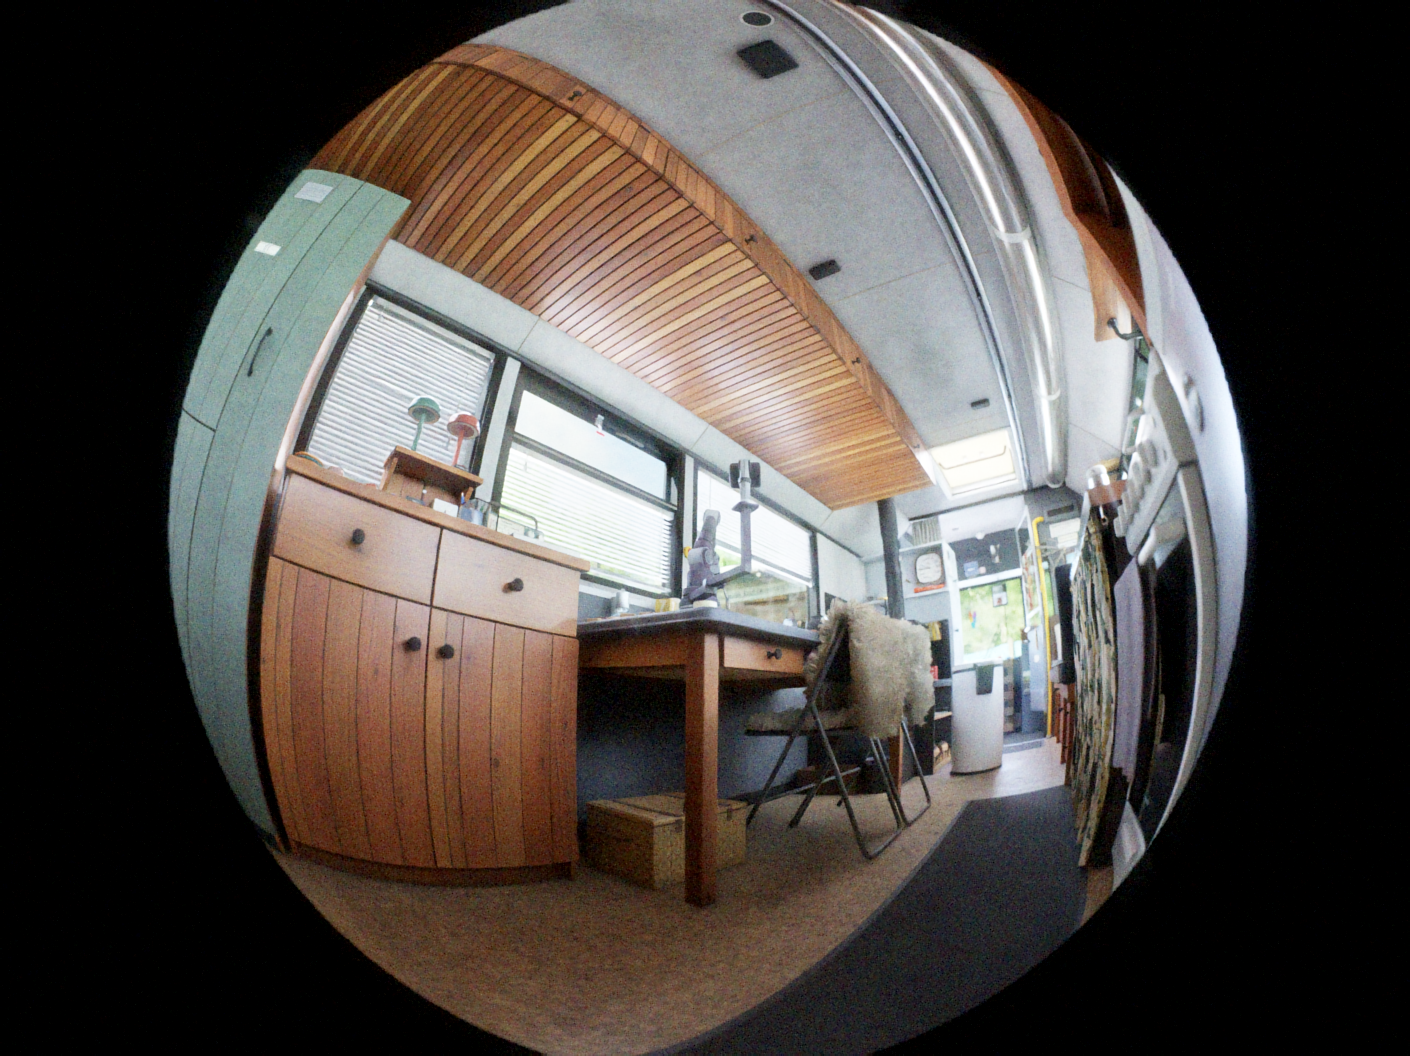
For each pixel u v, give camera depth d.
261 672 0.559
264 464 0.626
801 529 3.353
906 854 1.188
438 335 1.487
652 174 1.122
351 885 0.510
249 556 0.575
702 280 1.562
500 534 1.123
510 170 1.030
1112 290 1.059
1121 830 0.423
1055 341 1.832
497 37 0.524
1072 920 0.304
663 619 1.170
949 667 3.323
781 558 3.090
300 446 0.998
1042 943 0.300
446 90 0.616
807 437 2.551
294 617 0.667
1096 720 0.810
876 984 0.440
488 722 0.994
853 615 1.424
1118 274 0.371
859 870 1.121
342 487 0.802
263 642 0.583
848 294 1.891
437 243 1.244
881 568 4.066
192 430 0.392
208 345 0.380
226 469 0.526
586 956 0.601
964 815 1.474
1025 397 2.415
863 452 2.675
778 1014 0.394
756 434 2.538
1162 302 0.226
